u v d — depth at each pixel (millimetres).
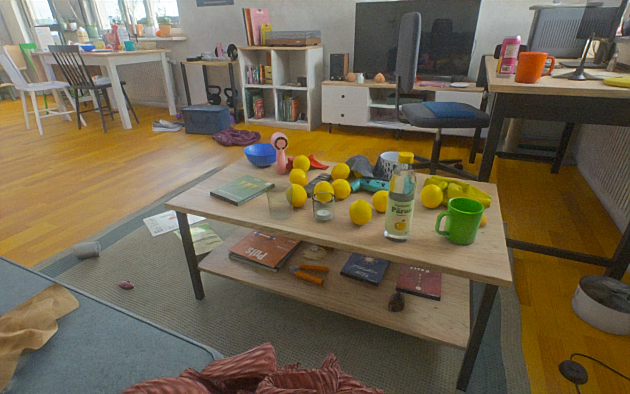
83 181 2273
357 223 888
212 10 3570
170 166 2495
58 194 2096
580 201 1886
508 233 1611
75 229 1718
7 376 484
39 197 2063
